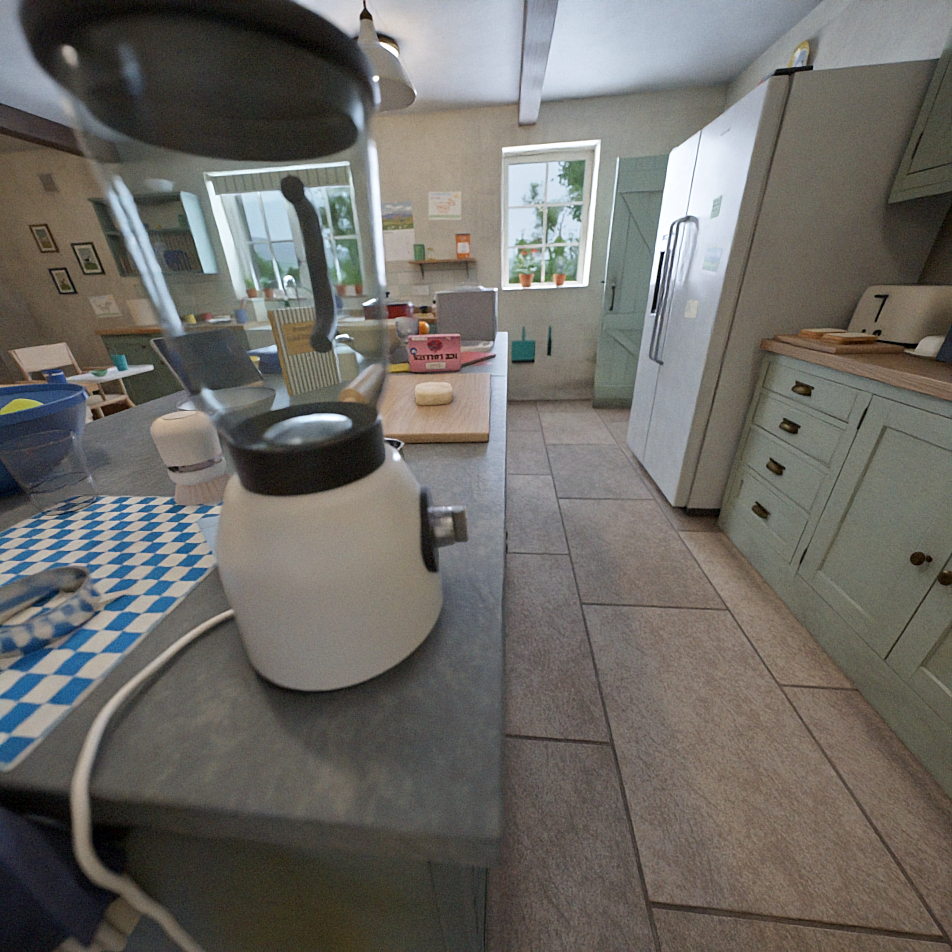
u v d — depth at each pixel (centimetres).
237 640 32.9
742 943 75.8
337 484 24.7
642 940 76.6
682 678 125.5
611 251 322.6
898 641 107.0
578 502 225.5
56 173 368.2
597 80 281.0
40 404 61.5
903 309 129.7
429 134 327.6
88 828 22.5
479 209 347.6
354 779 23.3
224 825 23.1
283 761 24.3
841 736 108.1
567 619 149.1
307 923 35.4
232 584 25.1
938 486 98.1
